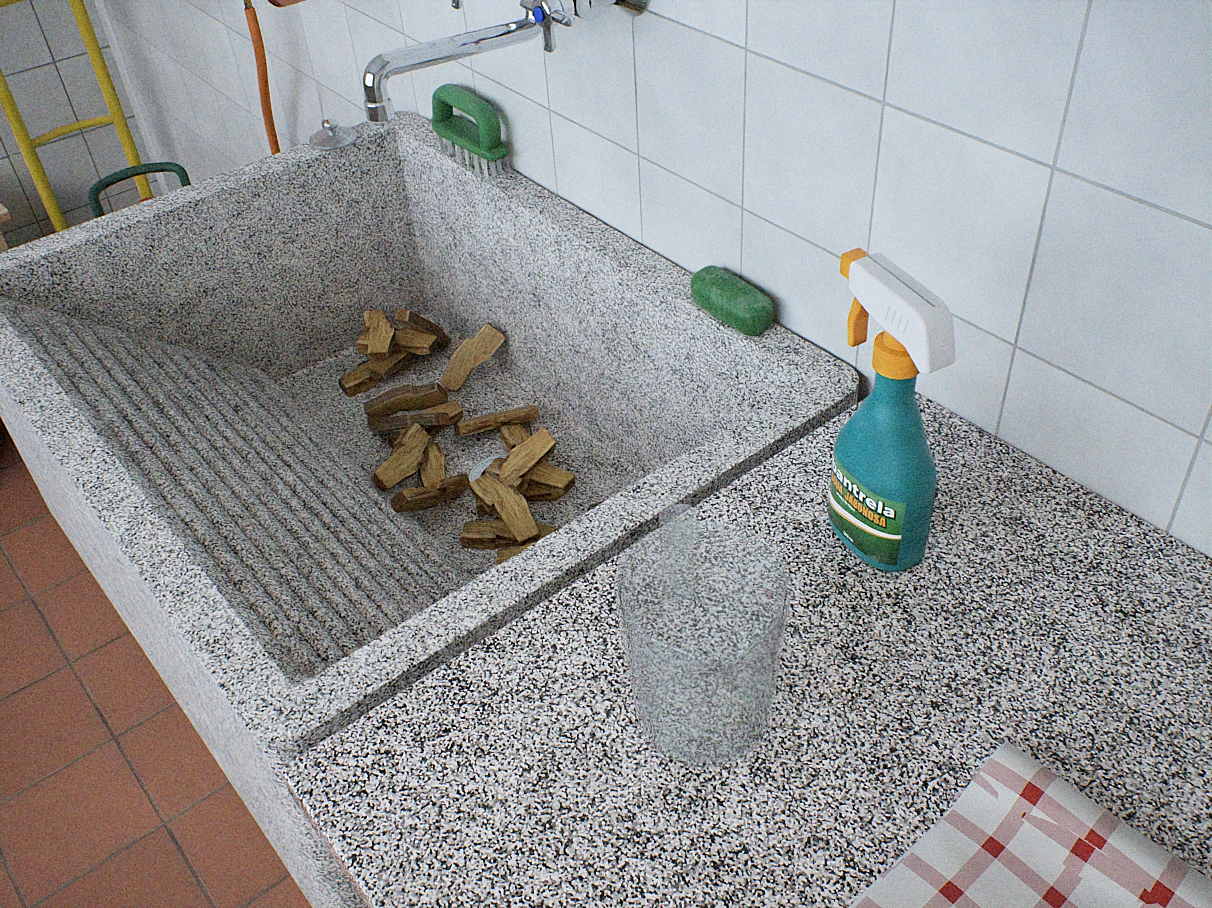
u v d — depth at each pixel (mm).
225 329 1478
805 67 944
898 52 865
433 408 1483
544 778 740
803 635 815
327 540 1103
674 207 1170
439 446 1414
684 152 1117
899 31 856
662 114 1118
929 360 727
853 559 866
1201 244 747
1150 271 783
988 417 960
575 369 1401
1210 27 683
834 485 859
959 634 808
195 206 1373
